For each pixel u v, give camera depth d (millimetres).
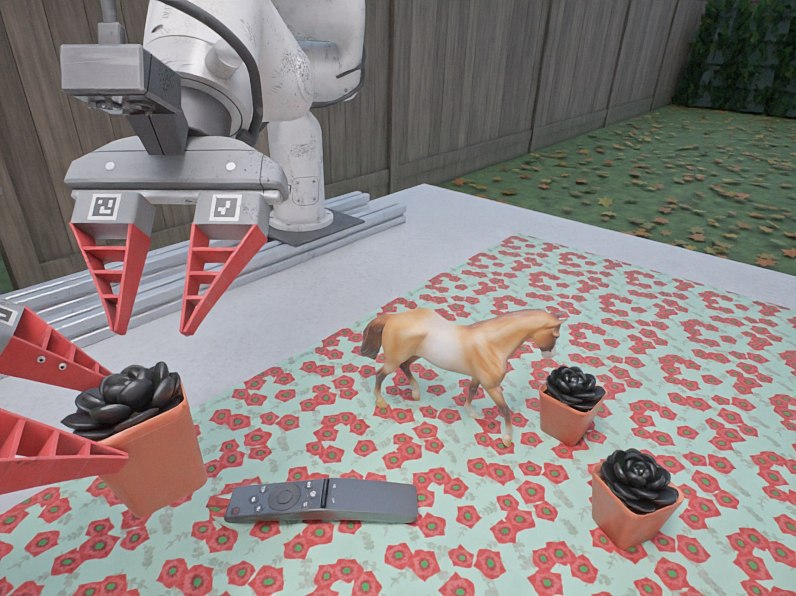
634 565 420
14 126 1821
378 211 1073
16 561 405
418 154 3788
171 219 2406
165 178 316
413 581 401
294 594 389
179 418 270
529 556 424
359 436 541
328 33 783
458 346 498
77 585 390
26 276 1973
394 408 582
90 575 397
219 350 674
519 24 4325
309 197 930
